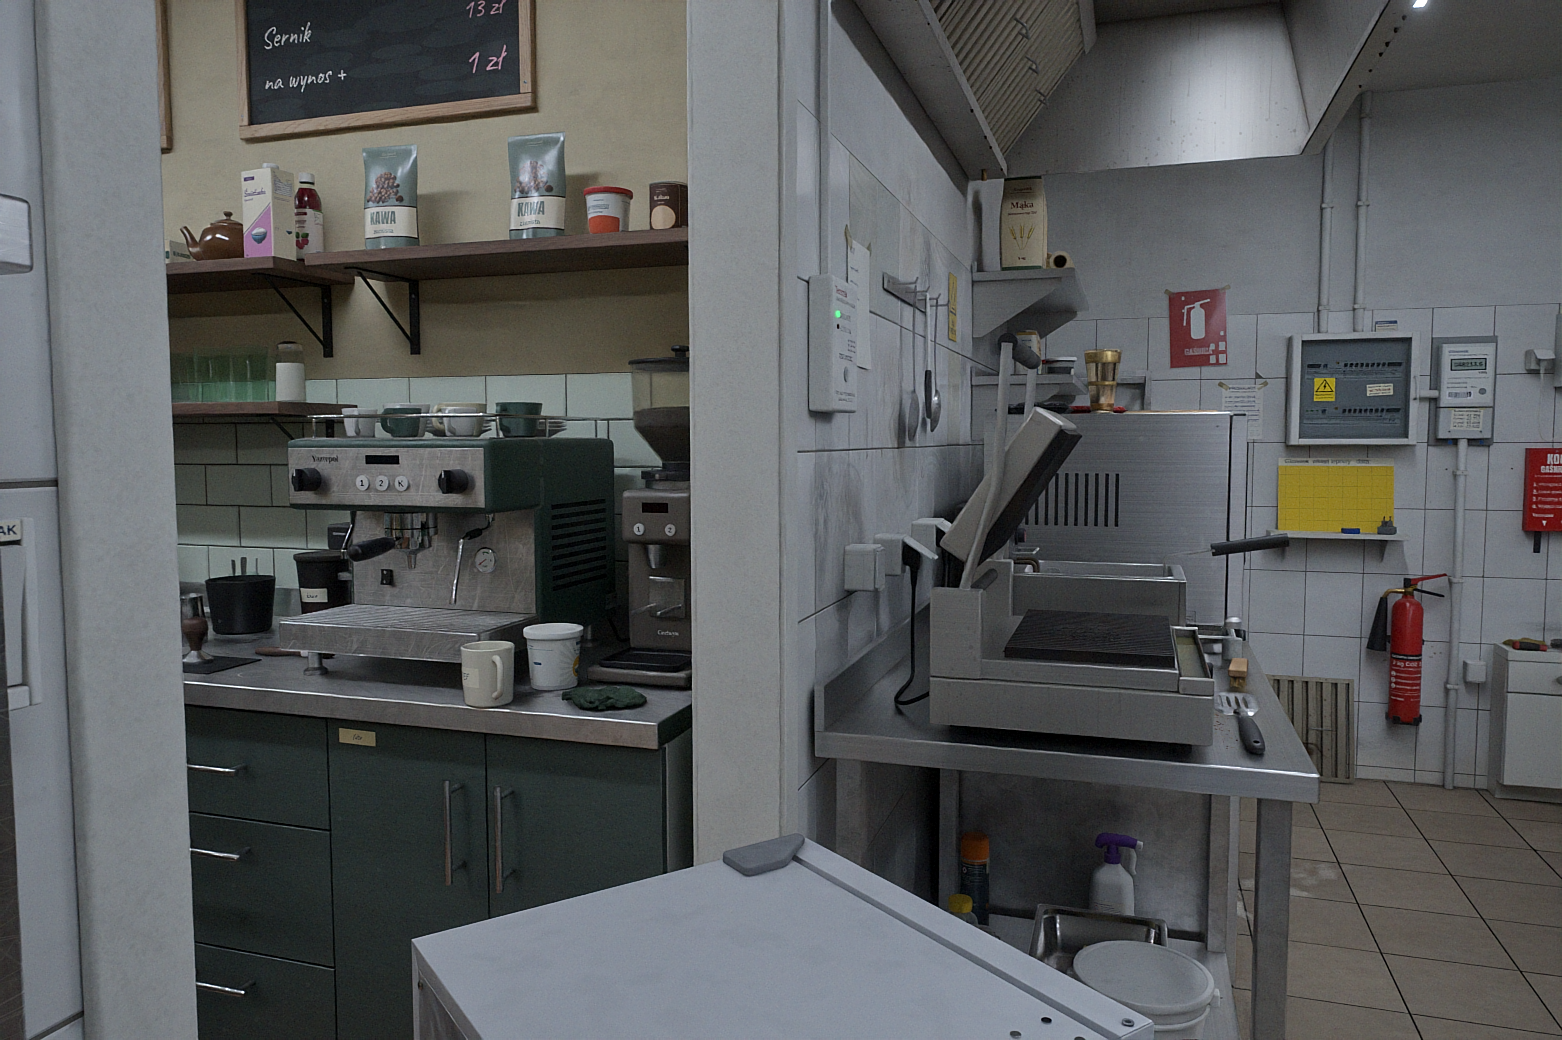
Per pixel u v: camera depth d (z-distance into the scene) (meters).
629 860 1.638
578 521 2.055
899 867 2.298
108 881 0.503
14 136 0.465
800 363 1.553
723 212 1.460
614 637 2.270
